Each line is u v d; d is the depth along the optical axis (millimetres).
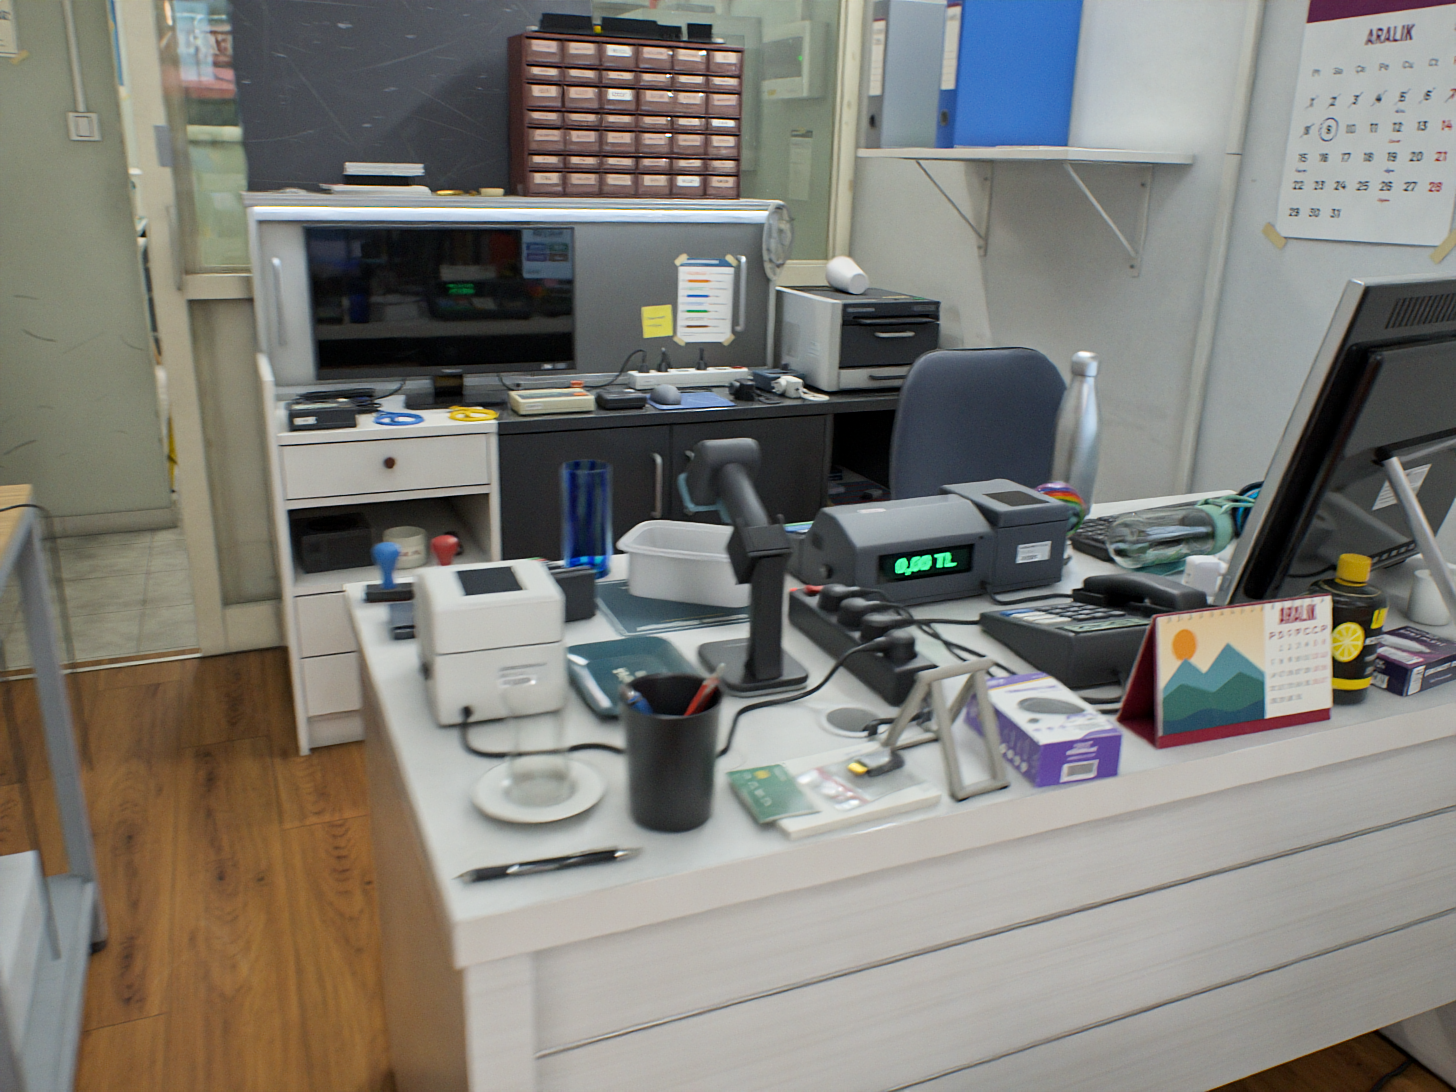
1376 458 1348
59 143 3616
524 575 1151
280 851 2206
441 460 2481
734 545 1194
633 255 2873
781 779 1014
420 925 1108
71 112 3597
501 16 2806
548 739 1094
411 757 1055
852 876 964
